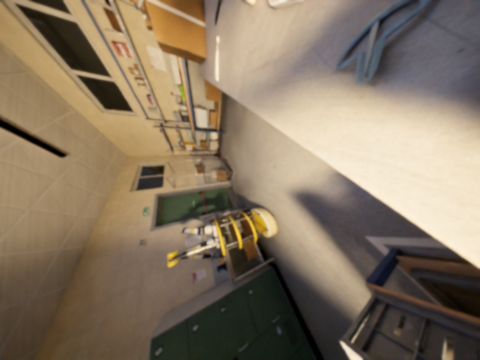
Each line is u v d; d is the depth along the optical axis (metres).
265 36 0.218
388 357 0.258
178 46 0.564
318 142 0.167
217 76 0.519
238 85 0.357
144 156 3.508
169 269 1.780
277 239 1.646
